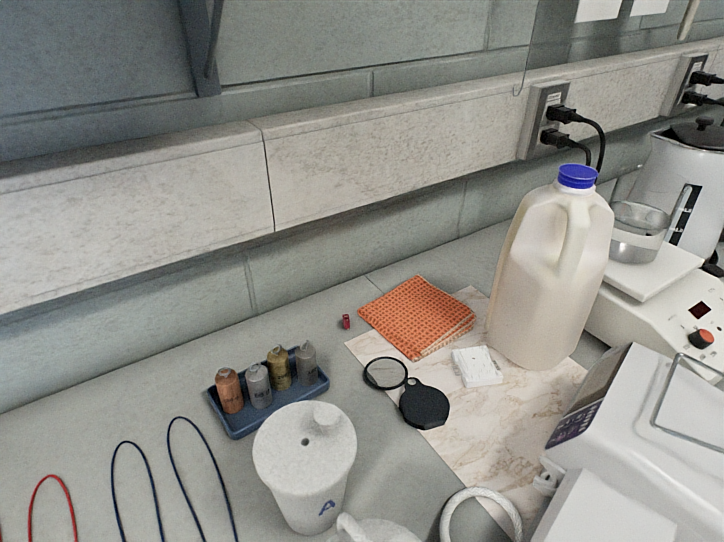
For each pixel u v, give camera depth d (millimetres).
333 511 404
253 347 617
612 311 590
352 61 559
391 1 548
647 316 558
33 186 398
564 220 499
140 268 490
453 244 833
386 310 666
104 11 403
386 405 541
